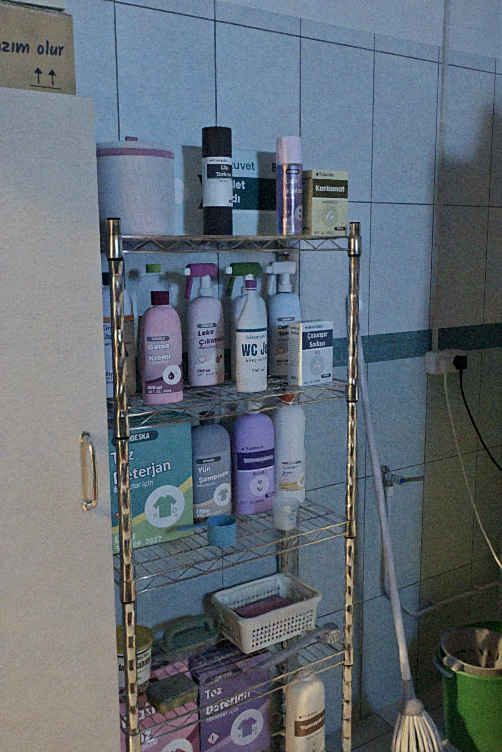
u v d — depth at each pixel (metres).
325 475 2.075
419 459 2.283
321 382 1.675
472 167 2.231
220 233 1.484
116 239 1.309
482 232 2.297
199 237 1.407
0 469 1.250
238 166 1.628
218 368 1.662
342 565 2.162
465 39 2.139
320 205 1.604
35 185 1.216
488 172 2.274
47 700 1.359
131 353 1.538
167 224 1.370
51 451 1.295
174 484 1.608
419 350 2.215
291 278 1.913
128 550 1.414
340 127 1.932
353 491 1.724
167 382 1.456
